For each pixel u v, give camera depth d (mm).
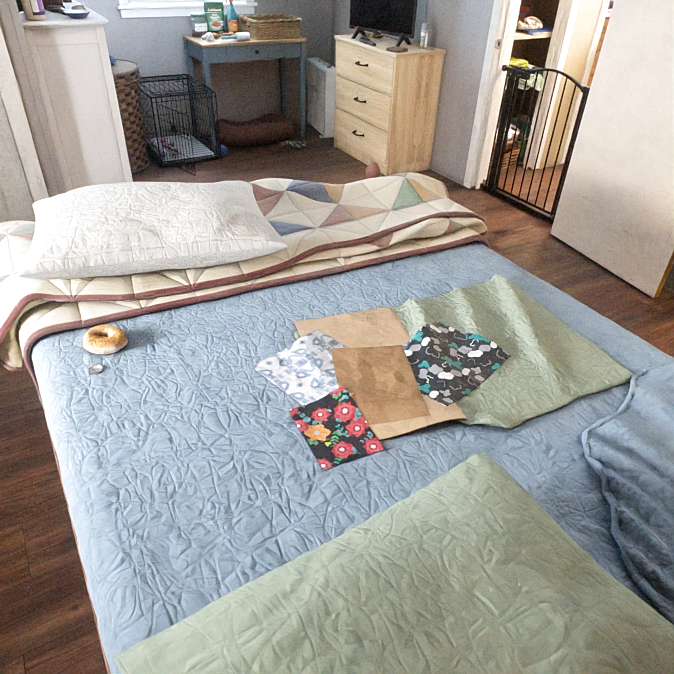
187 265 1484
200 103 4562
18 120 2406
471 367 1314
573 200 3124
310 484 1032
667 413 1166
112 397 1204
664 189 2605
